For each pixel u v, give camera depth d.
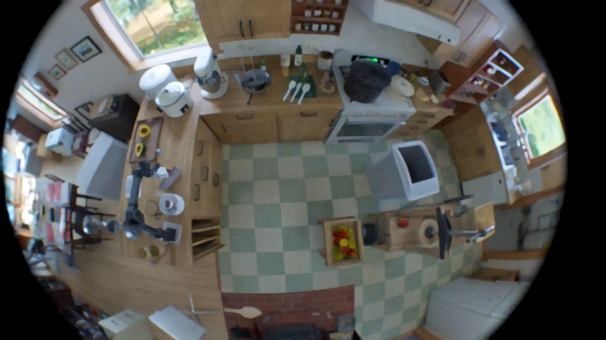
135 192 0.804
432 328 1.221
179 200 1.089
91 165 1.388
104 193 1.583
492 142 1.455
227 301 1.646
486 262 1.560
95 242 1.625
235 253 1.857
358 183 2.148
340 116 1.601
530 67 0.612
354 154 2.275
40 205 1.076
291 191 2.110
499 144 1.386
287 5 0.805
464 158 1.985
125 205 1.135
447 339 0.811
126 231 1.039
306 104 1.444
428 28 0.738
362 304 1.631
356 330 1.491
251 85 1.303
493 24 0.515
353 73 1.212
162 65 1.354
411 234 1.532
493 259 1.423
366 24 1.162
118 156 1.651
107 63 1.165
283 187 2.125
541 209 1.269
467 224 0.979
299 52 1.414
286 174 2.178
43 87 0.833
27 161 1.528
